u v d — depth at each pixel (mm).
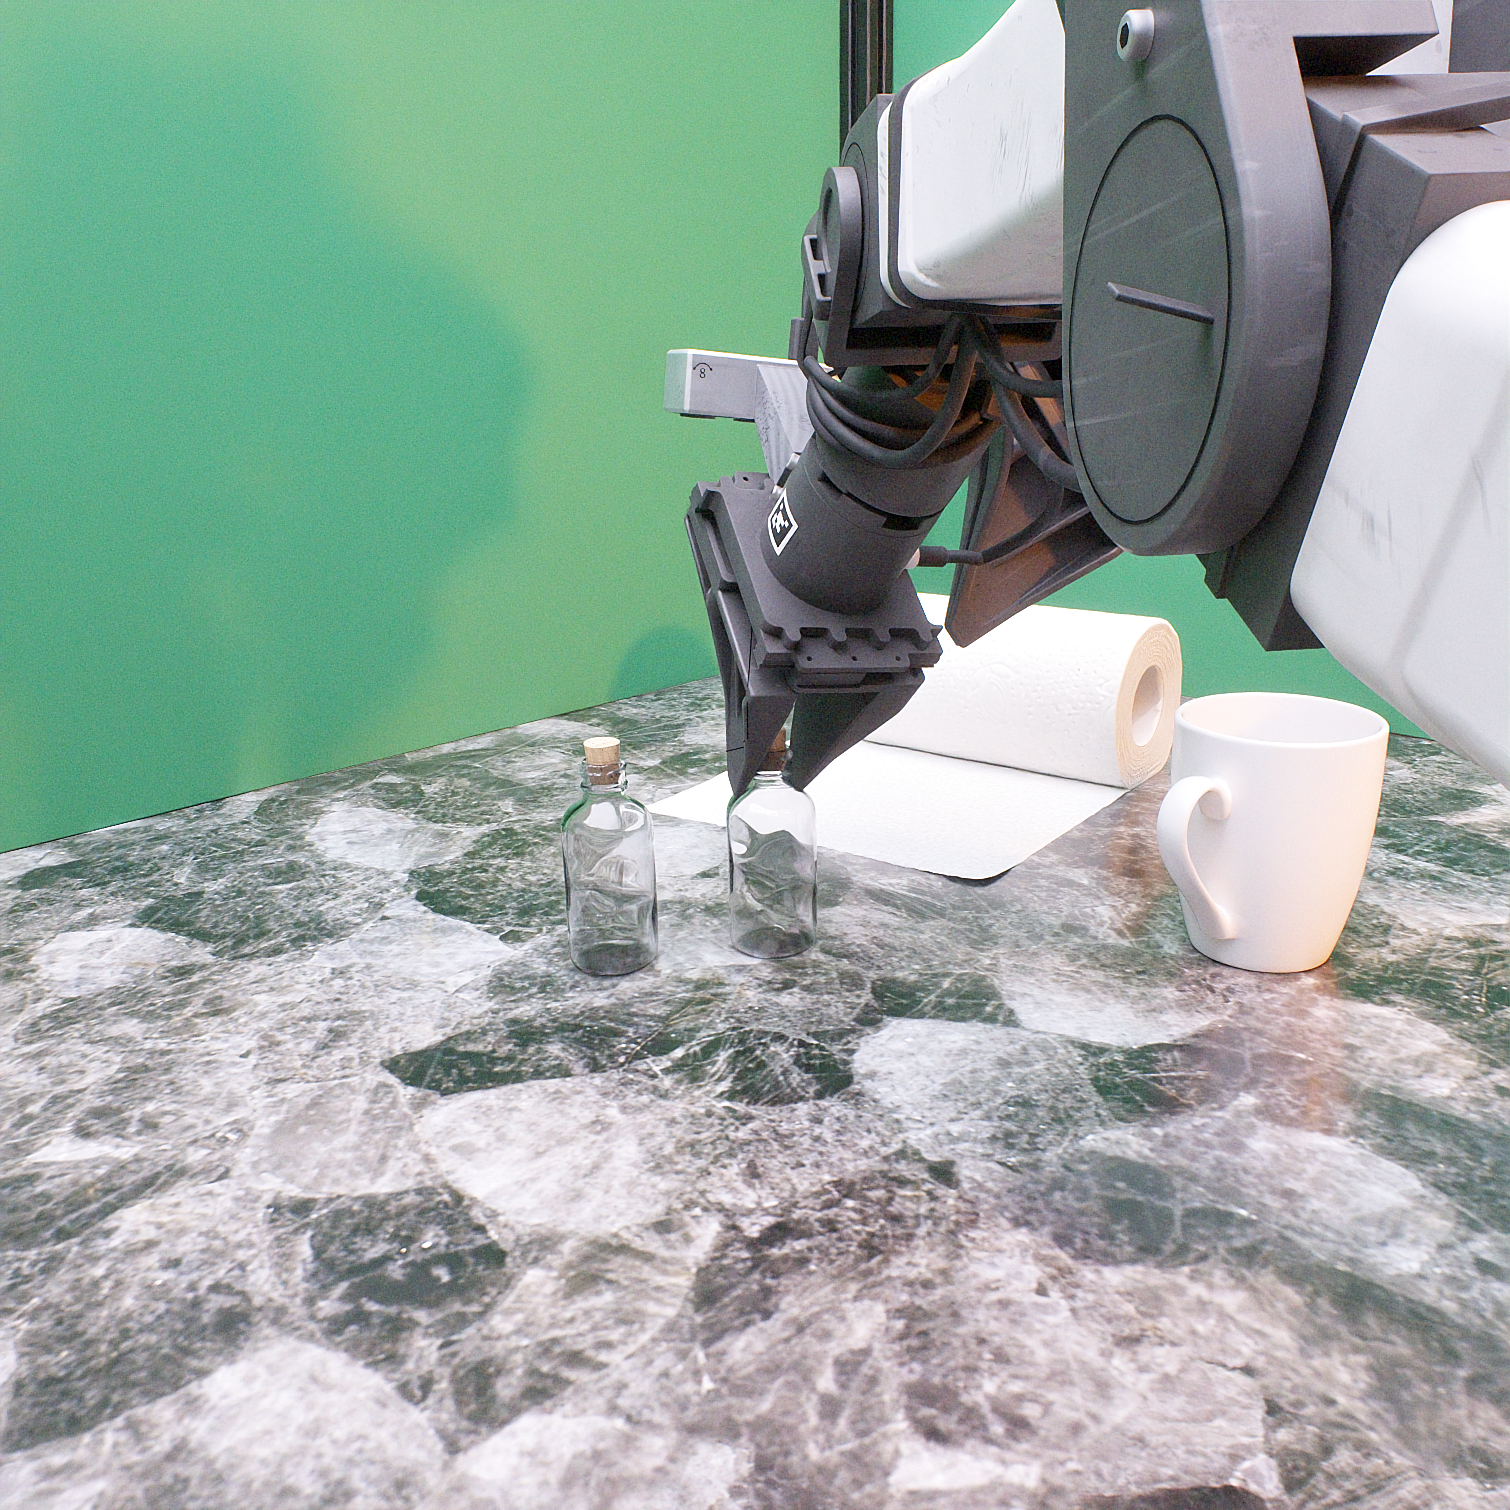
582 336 955
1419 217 151
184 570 795
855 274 416
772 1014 556
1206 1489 328
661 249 988
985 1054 522
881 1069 513
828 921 642
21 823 761
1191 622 996
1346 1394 355
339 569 862
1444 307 148
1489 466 147
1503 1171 446
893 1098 493
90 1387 369
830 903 662
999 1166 452
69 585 754
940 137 350
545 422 947
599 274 955
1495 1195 434
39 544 740
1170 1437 343
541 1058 527
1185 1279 398
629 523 1016
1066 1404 353
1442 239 151
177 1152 473
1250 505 180
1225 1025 539
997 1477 332
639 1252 414
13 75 692
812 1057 522
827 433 478
